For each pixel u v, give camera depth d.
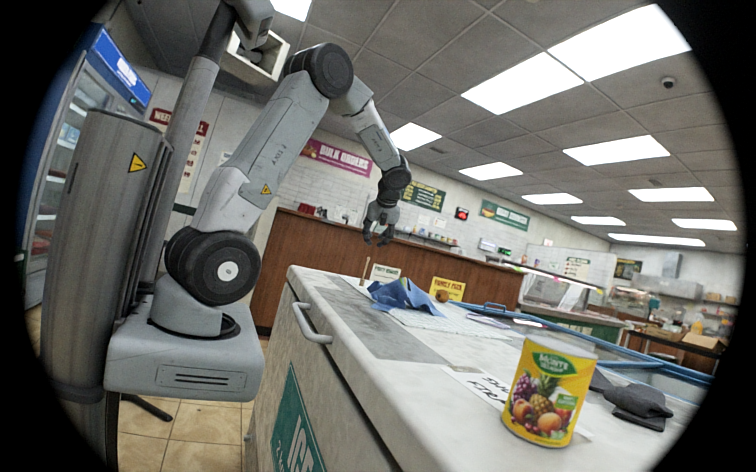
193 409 1.431
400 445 0.298
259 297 2.643
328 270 2.853
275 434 0.779
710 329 6.475
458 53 2.850
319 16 2.765
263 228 2.555
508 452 0.268
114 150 0.340
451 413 0.327
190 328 0.415
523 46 2.507
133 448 1.035
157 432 1.184
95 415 0.344
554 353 0.298
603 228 8.125
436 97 3.797
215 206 0.442
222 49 0.581
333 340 0.553
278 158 0.497
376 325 0.633
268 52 3.119
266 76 2.933
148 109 3.132
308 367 0.662
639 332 2.262
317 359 0.620
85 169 0.327
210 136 3.398
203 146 3.378
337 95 0.551
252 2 0.537
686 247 7.414
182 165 0.569
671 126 2.865
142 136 0.356
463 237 7.428
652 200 5.040
